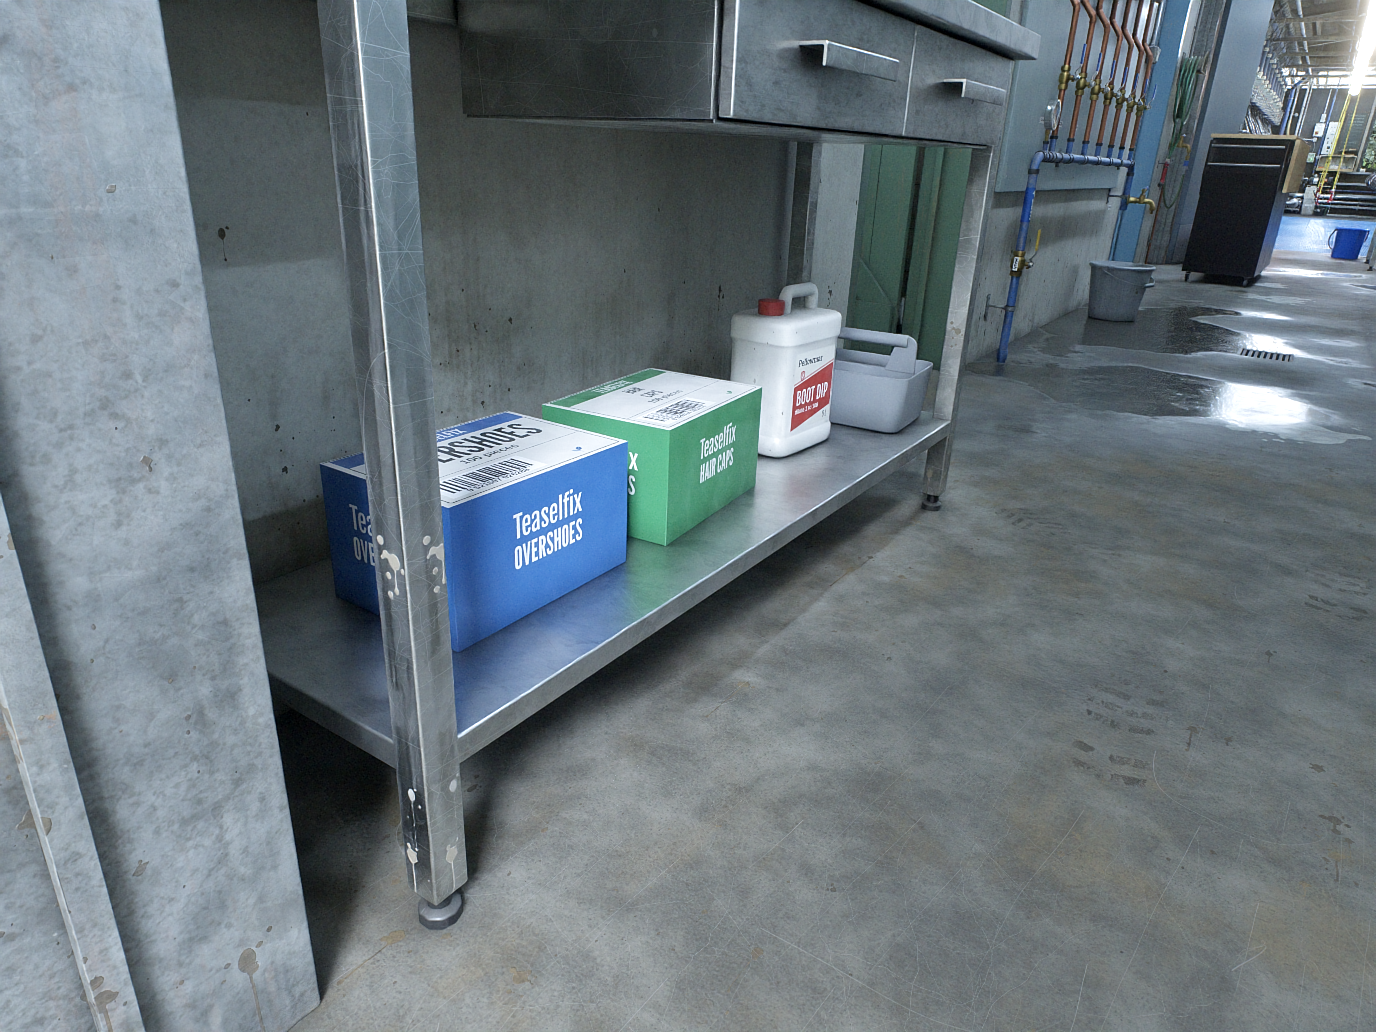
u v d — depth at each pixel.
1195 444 2.424
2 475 0.467
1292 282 6.302
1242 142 5.667
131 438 0.516
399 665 0.727
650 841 0.948
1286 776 1.095
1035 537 1.770
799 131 1.039
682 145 1.537
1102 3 3.450
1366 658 1.374
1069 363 3.366
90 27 0.451
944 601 1.495
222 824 0.630
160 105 0.487
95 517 0.510
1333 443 2.489
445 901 0.834
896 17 1.131
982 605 1.487
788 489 1.392
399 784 0.783
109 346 0.494
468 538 0.879
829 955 0.822
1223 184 5.788
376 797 0.994
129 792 0.567
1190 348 3.756
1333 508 1.996
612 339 1.505
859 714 1.181
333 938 0.817
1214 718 1.205
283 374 1.019
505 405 1.330
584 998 0.770
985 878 0.918
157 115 0.487
